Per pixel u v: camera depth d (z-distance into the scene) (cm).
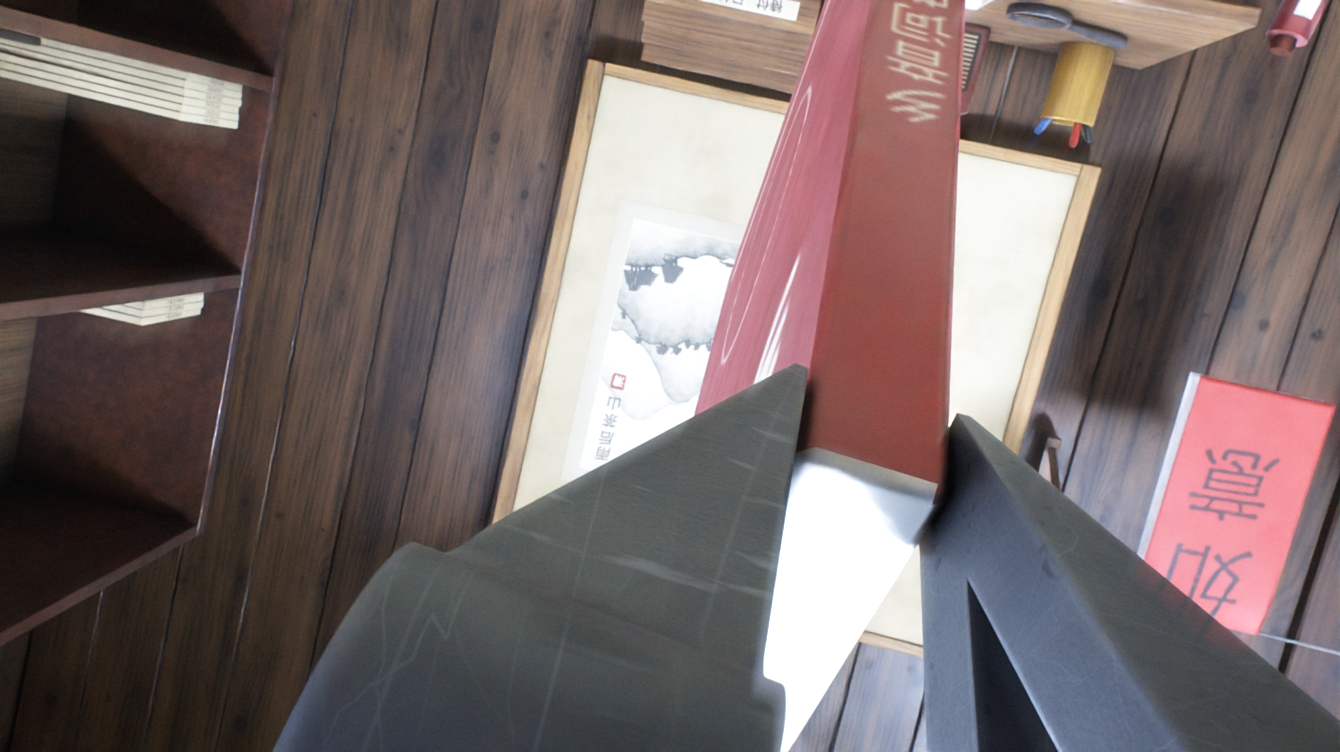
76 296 143.6
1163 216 191.5
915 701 206.5
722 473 8.7
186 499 192.1
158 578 216.3
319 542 212.8
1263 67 187.3
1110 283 193.7
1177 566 164.6
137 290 156.6
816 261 14.3
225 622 216.4
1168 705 7.6
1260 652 199.7
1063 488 199.3
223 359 188.4
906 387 11.9
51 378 191.4
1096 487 198.4
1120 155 190.9
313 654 216.2
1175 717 7.5
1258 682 8.2
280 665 216.6
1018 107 191.4
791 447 9.6
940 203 14.3
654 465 8.5
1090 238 193.0
